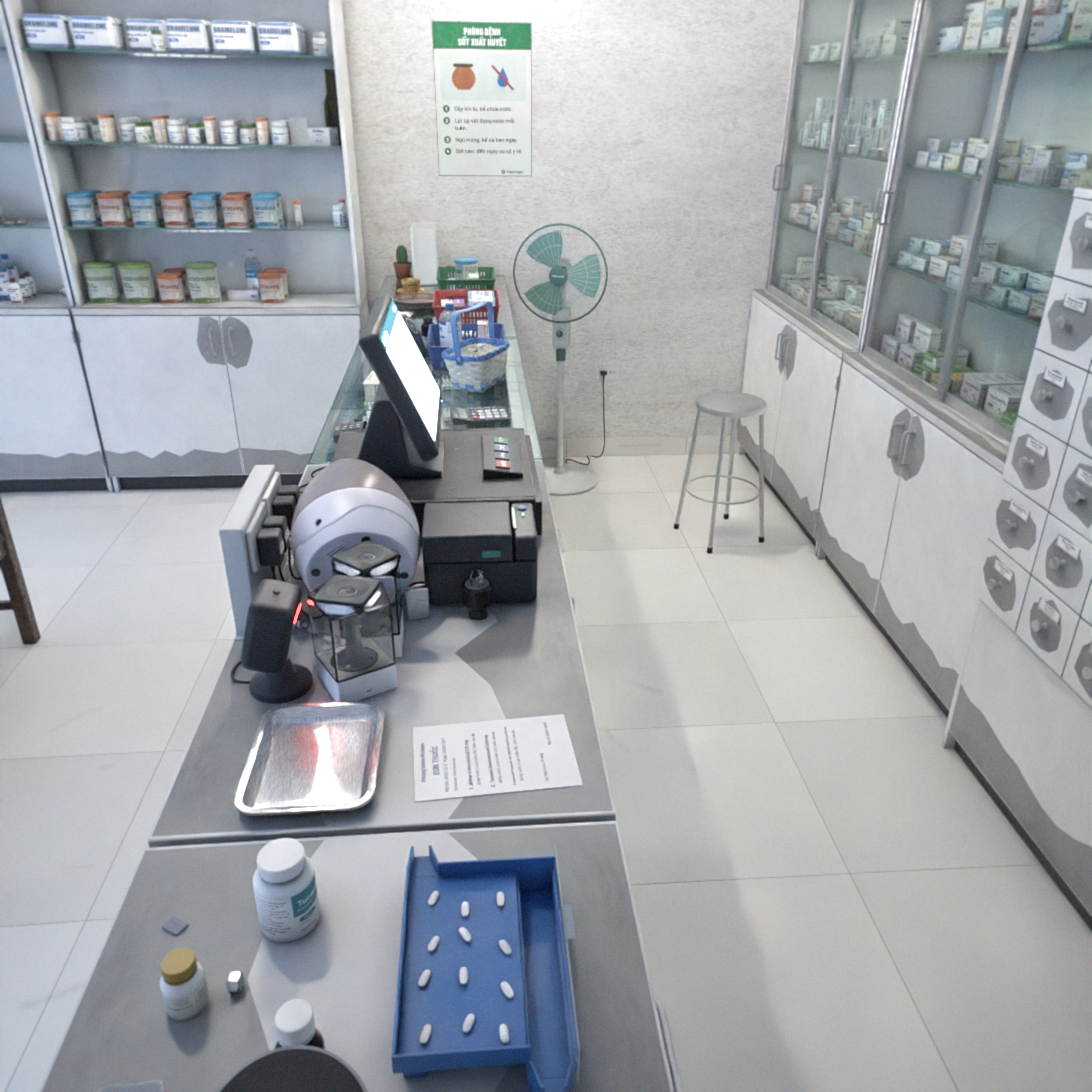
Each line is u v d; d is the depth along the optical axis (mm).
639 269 4415
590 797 1142
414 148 4101
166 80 3885
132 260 4186
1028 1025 1913
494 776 1174
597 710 2846
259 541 1427
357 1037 855
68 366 4045
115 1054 842
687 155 4206
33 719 2794
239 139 3895
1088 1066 1838
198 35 3607
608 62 4013
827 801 2493
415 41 3920
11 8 3516
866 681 3000
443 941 908
